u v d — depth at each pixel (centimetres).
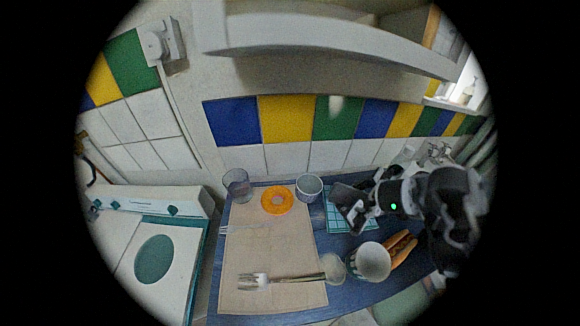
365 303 17.7
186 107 29.5
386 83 30.6
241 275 22.2
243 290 20.9
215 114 31.2
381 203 17.3
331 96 31.6
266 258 27.0
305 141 40.8
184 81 25.4
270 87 29.8
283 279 22.3
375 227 31.1
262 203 36.4
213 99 29.2
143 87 22.8
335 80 29.9
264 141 38.6
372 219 33.1
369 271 21.4
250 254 27.6
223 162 42.1
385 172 23.6
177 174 44.9
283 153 42.4
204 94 28.4
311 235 31.7
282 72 27.8
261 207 38.6
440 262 9.5
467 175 8.8
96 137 26.9
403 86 31.2
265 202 36.2
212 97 29.2
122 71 18.8
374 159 50.0
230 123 33.5
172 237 33.1
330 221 33.7
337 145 42.7
